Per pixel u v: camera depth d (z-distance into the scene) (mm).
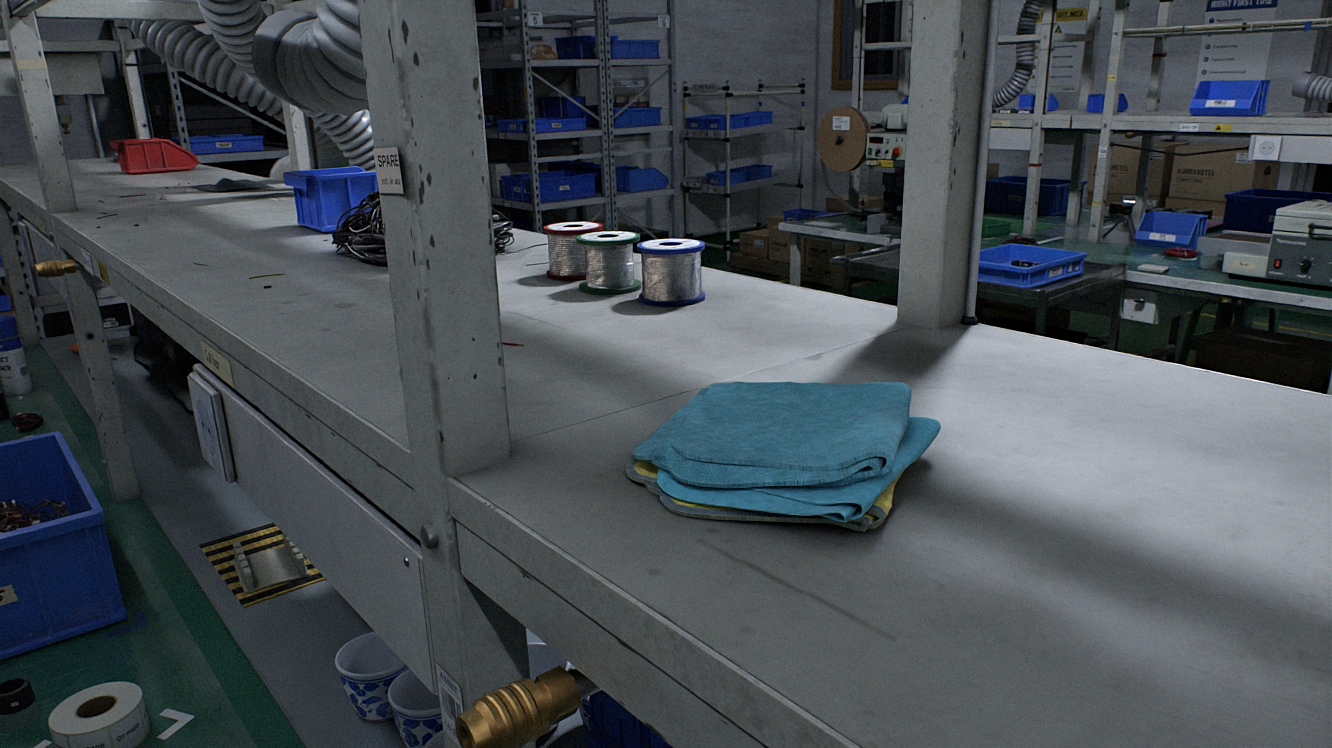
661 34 7567
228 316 784
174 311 883
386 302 820
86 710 1038
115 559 1445
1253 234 3259
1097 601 333
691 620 328
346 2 785
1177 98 6392
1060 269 3172
